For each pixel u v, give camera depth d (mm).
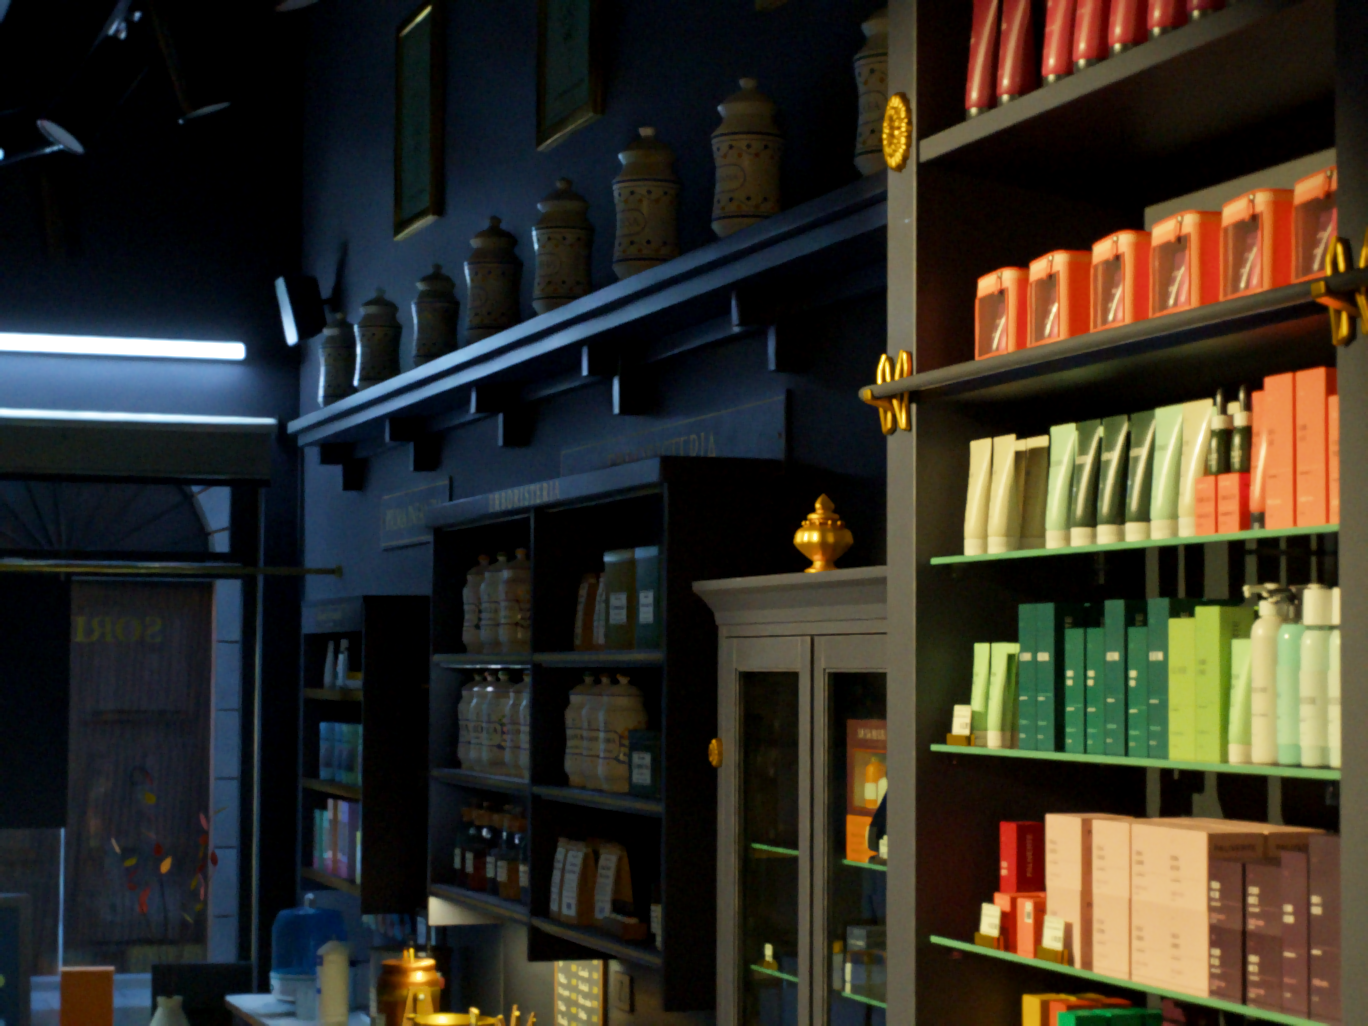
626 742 5730
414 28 8221
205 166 9767
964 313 3813
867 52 4511
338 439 8656
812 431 5168
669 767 5252
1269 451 2986
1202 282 3137
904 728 3791
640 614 5547
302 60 9893
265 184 9830
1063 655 3495
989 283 3664
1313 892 2909
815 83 5194
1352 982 2738
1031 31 3620
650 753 5514
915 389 3692
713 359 5698
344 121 9215
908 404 3797
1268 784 3503
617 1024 6140
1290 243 2997
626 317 5686
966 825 3776
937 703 3772
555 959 6115
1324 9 2907
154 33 6244
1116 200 3893
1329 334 2992
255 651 9838
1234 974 3051
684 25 5922
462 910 6995
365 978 8012
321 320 9249
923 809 3758
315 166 9660
